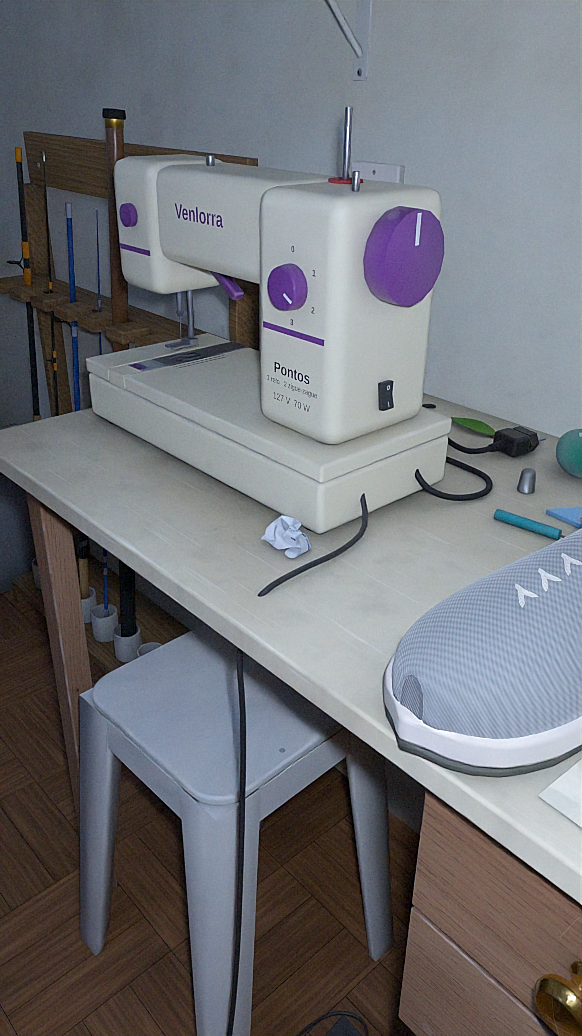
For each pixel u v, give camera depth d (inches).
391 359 26.69
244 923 34.76
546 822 16.71
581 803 17.10
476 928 20.01
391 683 18.83
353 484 26.79
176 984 43.68
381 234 23.50
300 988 43.58
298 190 24.41
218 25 43.39
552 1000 16.82
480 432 35.30
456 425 36.39
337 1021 40.30
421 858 20.83
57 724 60.95
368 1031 41.74
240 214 26.92
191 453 30.94
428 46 34.52
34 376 65.35
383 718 19.34
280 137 42.50
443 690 17.21
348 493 26.78
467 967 20.80
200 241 28.98
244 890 34.06
